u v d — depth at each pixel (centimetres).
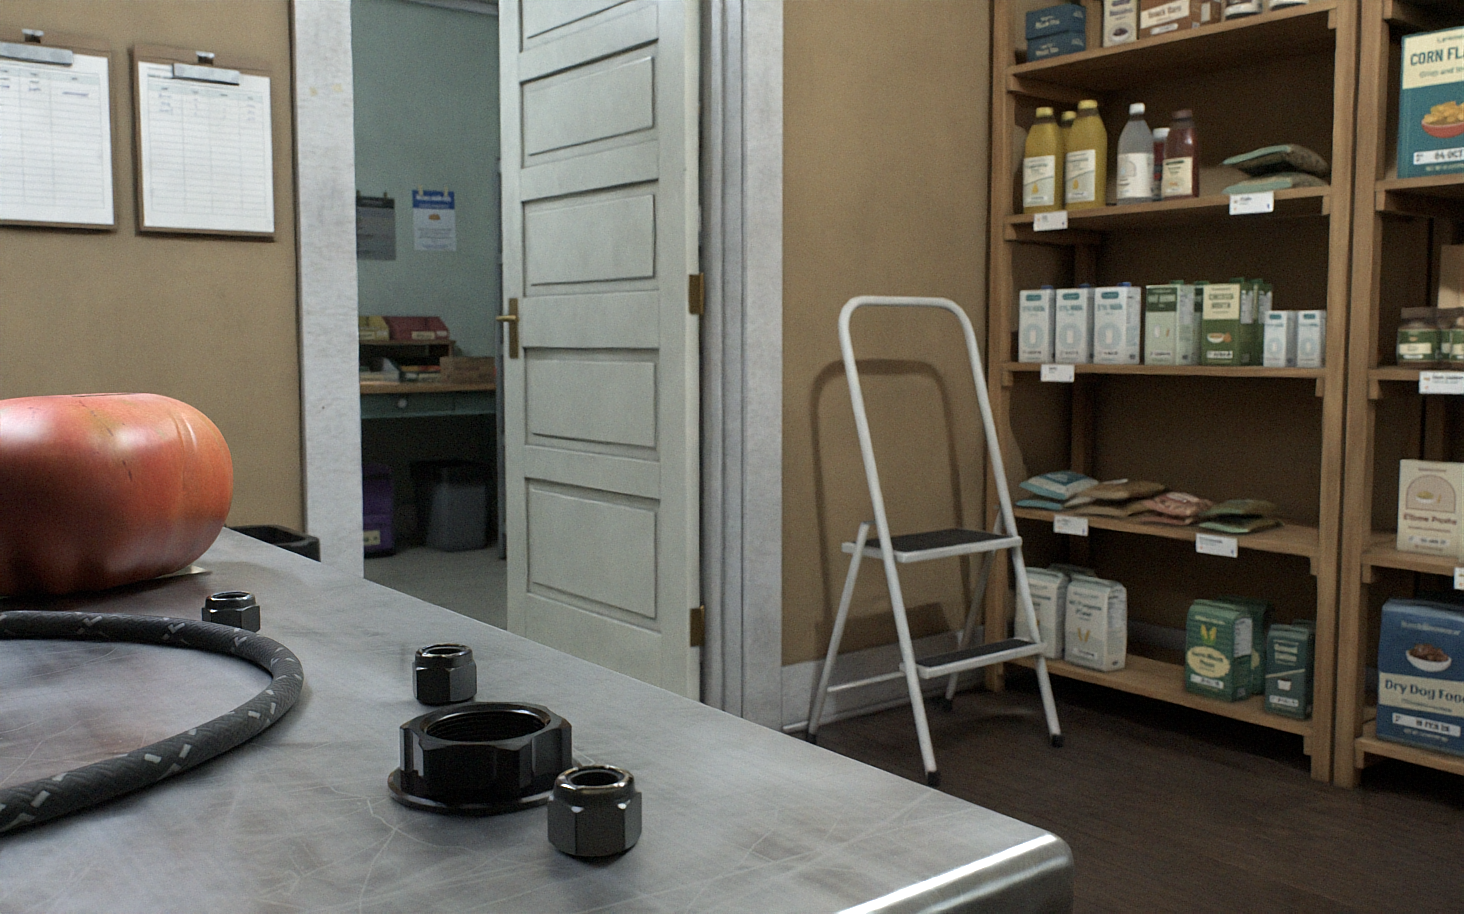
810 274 310.3
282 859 21.7
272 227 229.8
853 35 314.1
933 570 343.0
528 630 374.6
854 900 20.1
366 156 592.4
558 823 21.9
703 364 310.9
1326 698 275.3
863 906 19.9
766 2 294.5
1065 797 268.0
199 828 23.1
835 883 20.7
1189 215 314.8
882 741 305.3
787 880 20.8
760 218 297.2
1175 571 350.6
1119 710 330.3
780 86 298.5
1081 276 362.3
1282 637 286.7
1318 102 313.4
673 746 27.7
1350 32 264.5
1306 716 285.7
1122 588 325.9
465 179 623.2
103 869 21.3
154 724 29.3
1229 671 297.0
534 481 370.1
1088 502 341.2
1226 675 297.6
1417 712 264.4
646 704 30.8
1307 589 321.5
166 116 217.8
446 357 557.1
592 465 342.7
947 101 335.6
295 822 23.4
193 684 32.7
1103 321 319.3
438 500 574.9
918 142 330.0
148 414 45.2
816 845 22.3
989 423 312.2
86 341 213.9
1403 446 295.1
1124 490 321.1
